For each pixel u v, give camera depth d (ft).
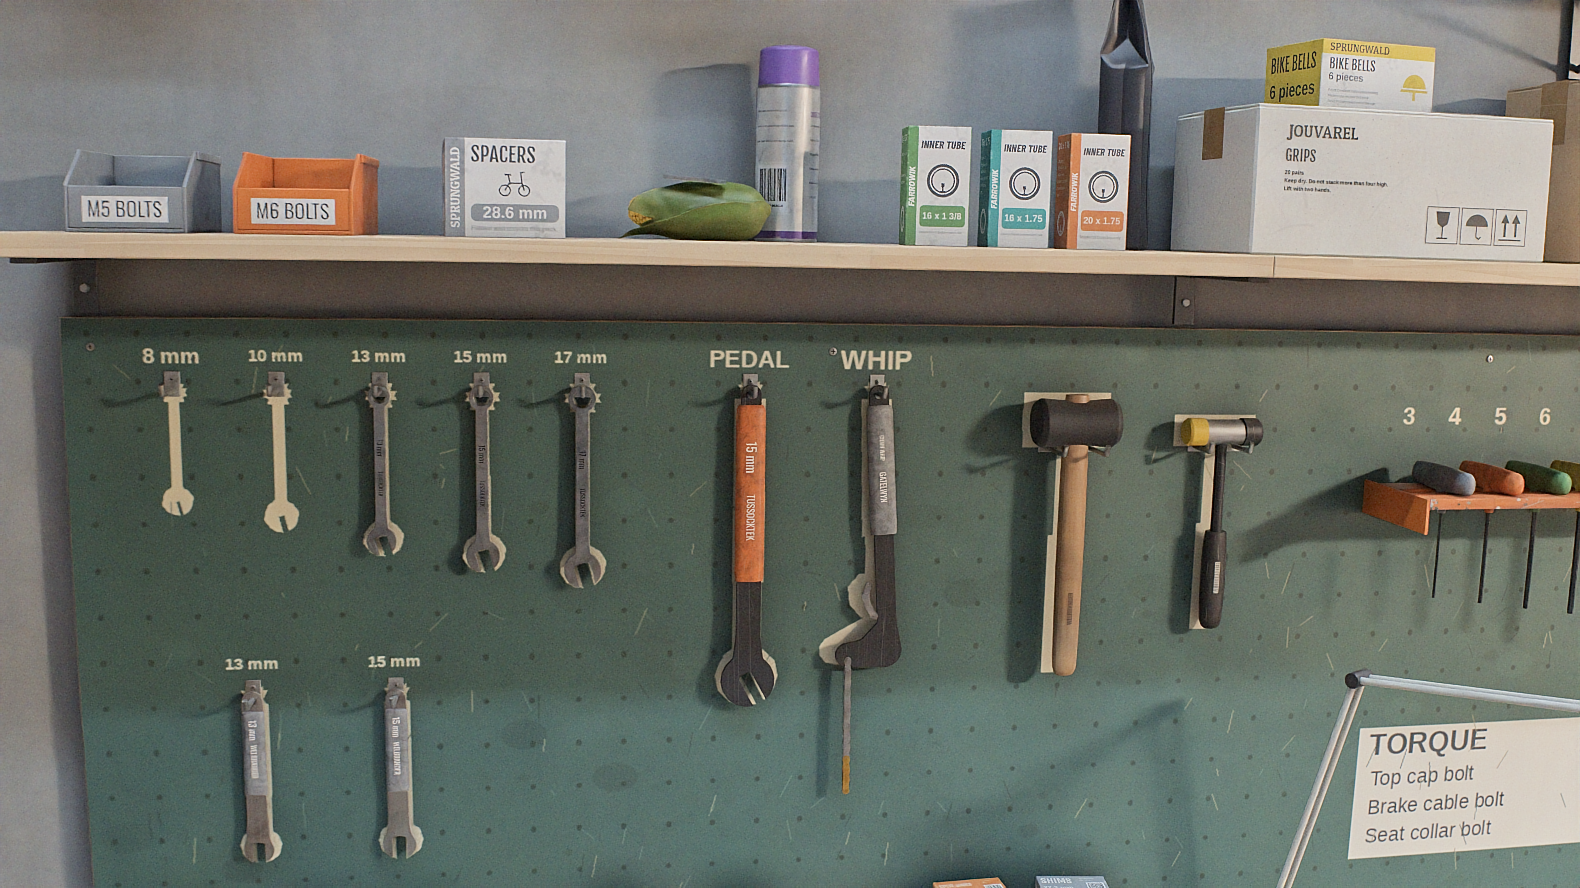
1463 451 5.724
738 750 5.420
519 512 5.158
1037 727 5.601
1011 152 4.724
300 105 4.910
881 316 5.344
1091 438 5.280
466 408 5.074
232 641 5.062
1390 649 5.802
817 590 5.377
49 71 4.762
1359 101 4.889
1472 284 5.710
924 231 4.685
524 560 5.186
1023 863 5.679
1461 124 4.833
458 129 5.006
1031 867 5.687
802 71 4.875
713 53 5.107
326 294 5.017
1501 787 5.988
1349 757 5.845
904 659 5.472
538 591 5.210
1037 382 5.394
